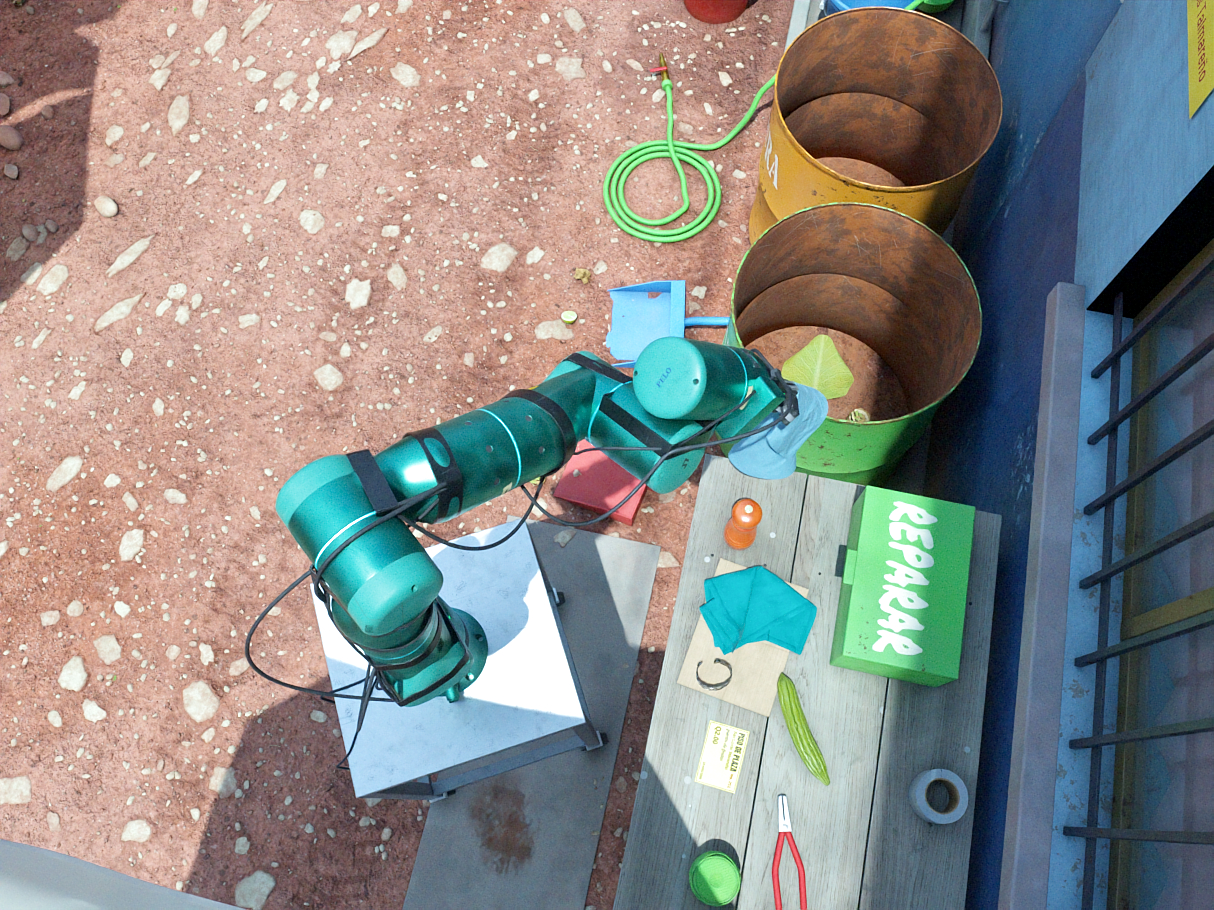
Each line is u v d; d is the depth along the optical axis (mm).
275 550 2538
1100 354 1601
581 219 2876
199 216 2896
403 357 2727
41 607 2489
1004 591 1748
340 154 2969
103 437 2652
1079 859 1333
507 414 1100
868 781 1600
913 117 2664
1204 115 1302
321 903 2243
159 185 2942
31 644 2455
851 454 2187
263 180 2937
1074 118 1886
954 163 2602
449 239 2858
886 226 2219
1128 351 1603
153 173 2959
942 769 1560
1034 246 1986
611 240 2848
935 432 2568
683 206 2869
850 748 1619
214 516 2568
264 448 2633
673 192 2908
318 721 2381
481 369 2714
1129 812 1326
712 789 1599
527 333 2745
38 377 2719
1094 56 1830
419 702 1334
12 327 2777
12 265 2846
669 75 3054
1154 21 1550
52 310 2788
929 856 1560
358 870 2267
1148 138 1487
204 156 2976
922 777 1557
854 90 2654
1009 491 1840
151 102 3053
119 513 2574
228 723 2381
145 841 2287
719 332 2739
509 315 2769
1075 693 1412
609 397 1191
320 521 959
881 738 1627
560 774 2329
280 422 2659
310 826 2294
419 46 3111
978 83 2369
